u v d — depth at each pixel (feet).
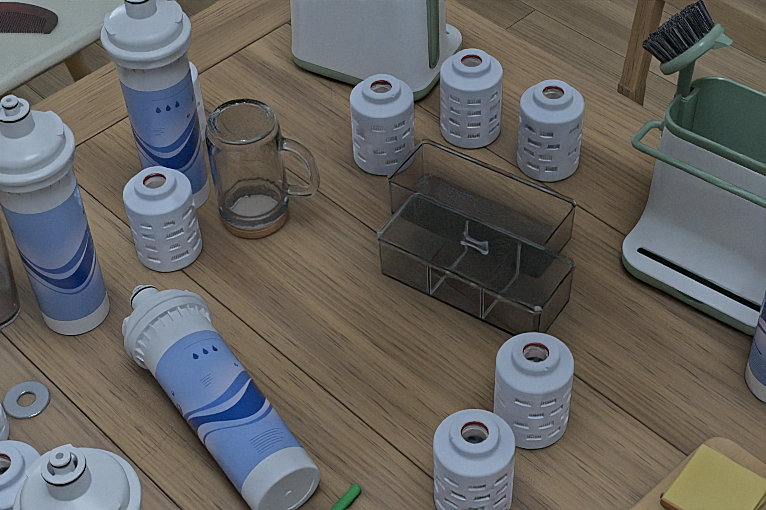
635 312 4.199
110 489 2.858
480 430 3.535
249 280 4.351
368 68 4.901
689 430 3.872
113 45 4.059
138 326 3.904
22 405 4.018
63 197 3.798
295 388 4.029
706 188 4.005
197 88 4.680
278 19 5.358
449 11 5.358
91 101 5.029
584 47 9.111
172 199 4.205
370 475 3.799
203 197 4.591
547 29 9.268
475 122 4.668
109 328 4.224
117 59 4.065
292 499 3.675
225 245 4.468
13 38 5.214
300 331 4.189
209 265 4.405
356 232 4.491
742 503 3.580
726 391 3.968
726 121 4.181
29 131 3.664
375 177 4.680
